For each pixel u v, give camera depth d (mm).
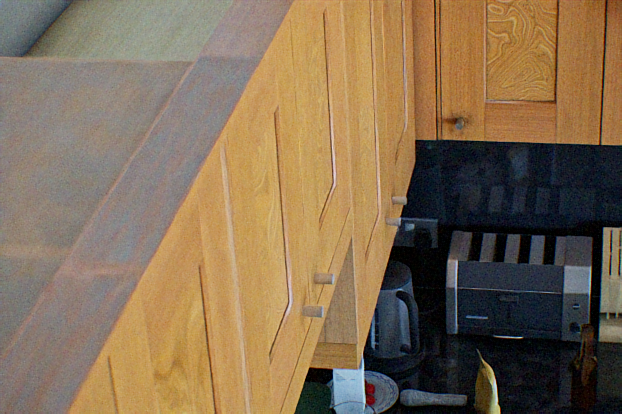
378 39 2996
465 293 3624
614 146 3604
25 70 1748
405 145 3497
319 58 2412
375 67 2977
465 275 3614
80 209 1428
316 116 2407
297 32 2191
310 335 2398
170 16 2109
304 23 2240
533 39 3514
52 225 1403
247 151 1908
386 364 3586
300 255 2287
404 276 3521
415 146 3713
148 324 1512
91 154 1535
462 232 3737
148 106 1634
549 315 3608
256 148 1960
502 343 3664
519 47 3531
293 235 2226
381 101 3075
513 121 3624
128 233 1360
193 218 1665
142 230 1363
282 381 2193
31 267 1335
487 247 3666
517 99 3601
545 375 3533
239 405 1925
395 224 3213
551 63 3536
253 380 2000
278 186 2140
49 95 1678
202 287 1738
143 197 1422
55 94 1679
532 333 3642
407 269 3550
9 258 1352
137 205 1408
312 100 2368
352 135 2727
